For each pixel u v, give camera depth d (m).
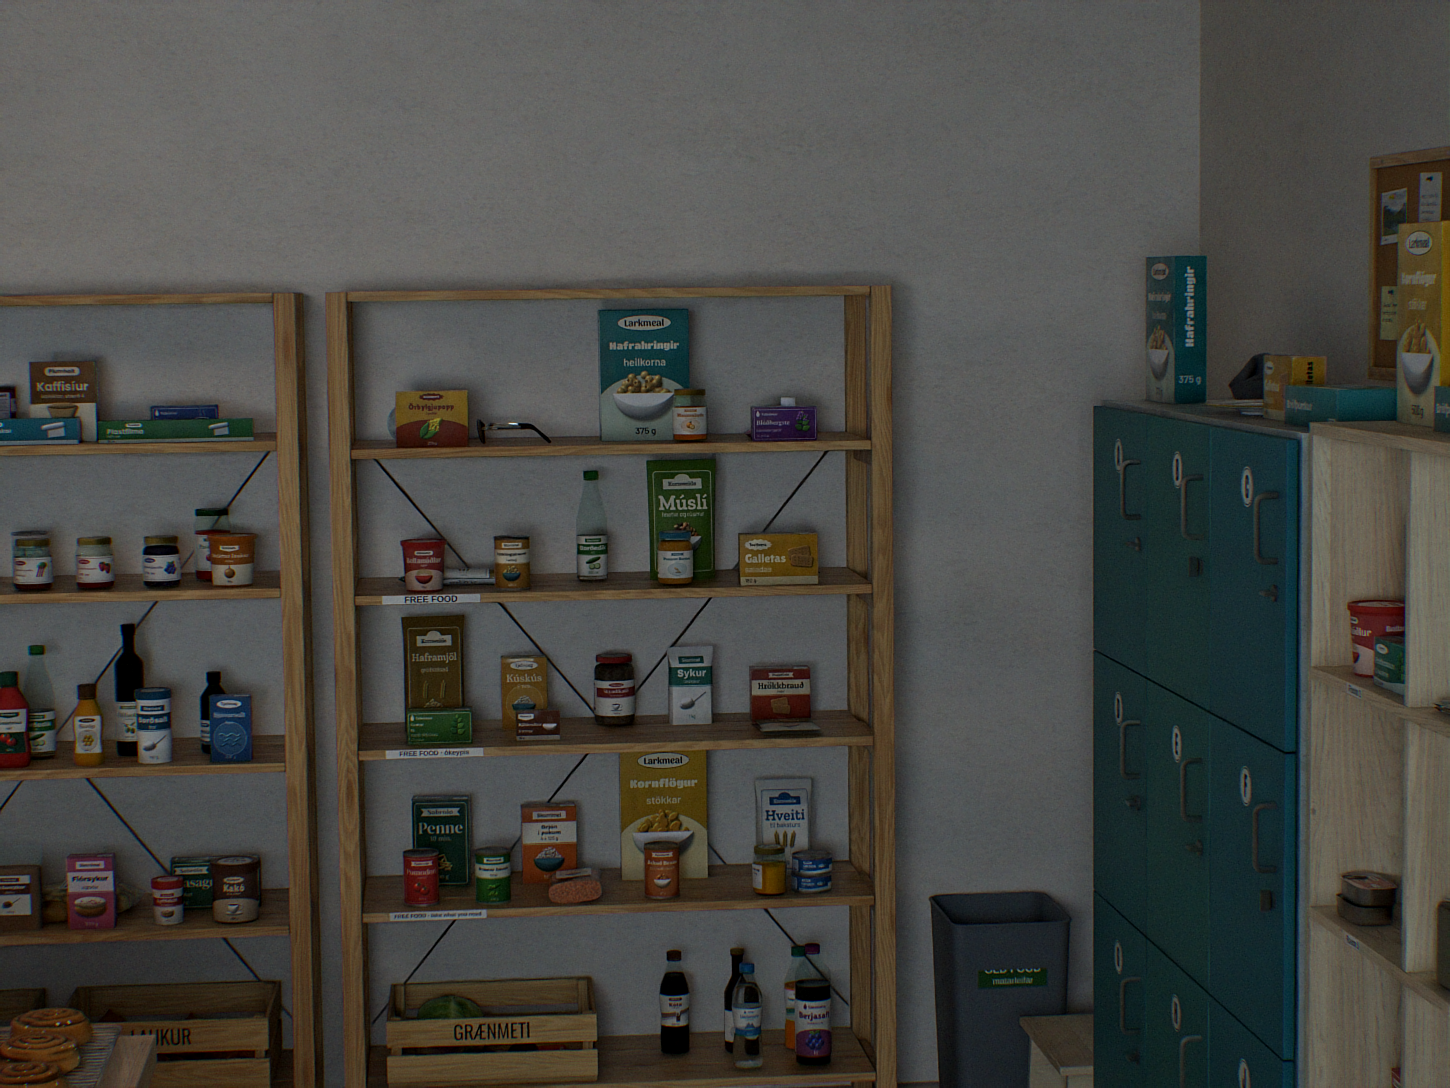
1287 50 5.591
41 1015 3.303
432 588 5.799
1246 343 5.916
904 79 6.157
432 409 5.754
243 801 6.147
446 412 5.757
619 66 6.089
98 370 6.030
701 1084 5.914
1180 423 4.820
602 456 6.162
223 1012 6.124
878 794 5.894
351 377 6.043
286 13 6.004
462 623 6.030
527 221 6.098
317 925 6.143
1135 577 5.154
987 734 6.311
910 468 6.237
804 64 6.131
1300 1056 4.300
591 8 6.071
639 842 6.093
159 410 5.768
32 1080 3.051
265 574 6.008
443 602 5.764
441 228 6.080
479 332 6.109
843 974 6.326
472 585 5.924
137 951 6.153
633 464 6.171
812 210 6.162
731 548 6.211
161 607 6.090
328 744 6.156
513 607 6.172
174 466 6.066
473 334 6.108
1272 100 5.697
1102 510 5.398
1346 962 4.234
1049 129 6.201
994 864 6.340
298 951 5.794
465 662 6.171
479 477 6.138
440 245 6.083
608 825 6.238
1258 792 4.408
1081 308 6.245
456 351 6.108
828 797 6.286
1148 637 5.069
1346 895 4.131
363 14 6.021
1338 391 4.252
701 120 6.118
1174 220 6.250
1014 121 6.191
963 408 6.238
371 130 6.045
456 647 6.001
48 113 5.970
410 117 6.051
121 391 6.039
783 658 6.246
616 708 6.042
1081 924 6.375
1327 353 5.383
